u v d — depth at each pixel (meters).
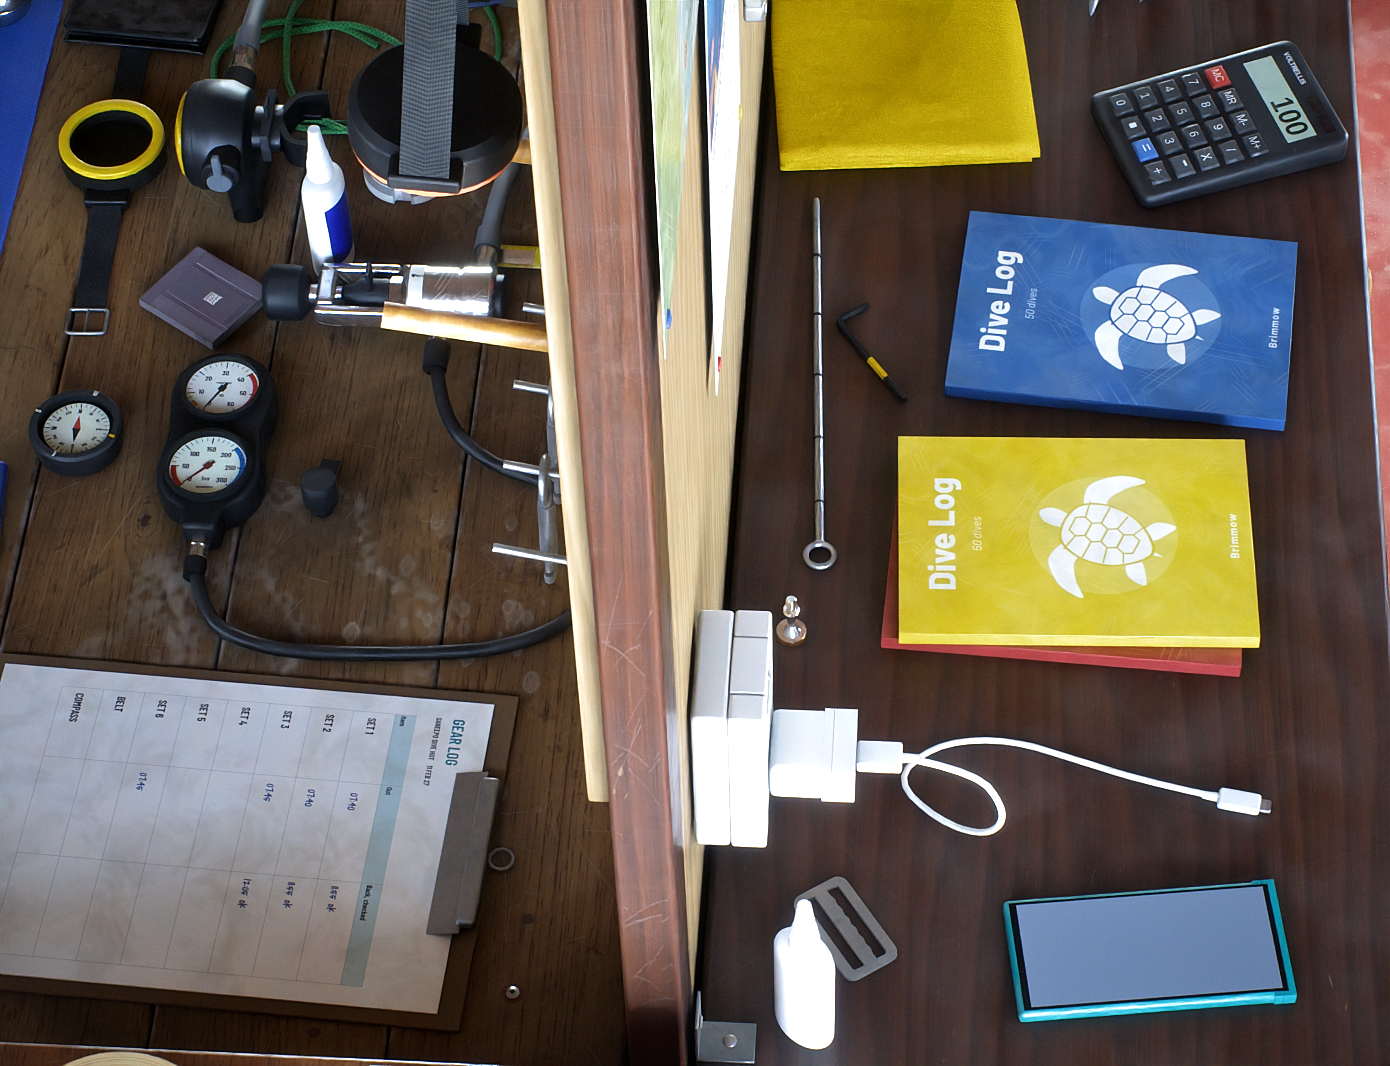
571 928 2.011
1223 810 2.015
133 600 2.158
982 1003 1.942
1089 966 1.944
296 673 2.123
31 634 2.144
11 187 2.366
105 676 2.119
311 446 2.229
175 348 2.280
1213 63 2.351
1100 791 2.024
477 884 2.016
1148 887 1.985
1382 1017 1.932
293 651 2.122
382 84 1.451
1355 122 2.340
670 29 1.420
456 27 1.475
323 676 2.121
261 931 2.010
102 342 2.285
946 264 2.270
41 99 2.418
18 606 2.157
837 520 2.147
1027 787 2.027
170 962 1.998
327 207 2.257
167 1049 1.969
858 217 2.297
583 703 1.662
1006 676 2.074
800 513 2.151
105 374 2.268
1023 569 2.095
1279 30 2.392
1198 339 2.214
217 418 2.205
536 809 2.061
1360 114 3.508
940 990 1.948
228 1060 1.818
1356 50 3.562
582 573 1.580
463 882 2.018
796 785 1.853
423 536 2.184
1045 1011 1.928
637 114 1.334
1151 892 1.972
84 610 2.155
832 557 2.124
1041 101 2.356
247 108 2.310
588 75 1.299
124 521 2.196
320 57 2.438
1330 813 2.012
